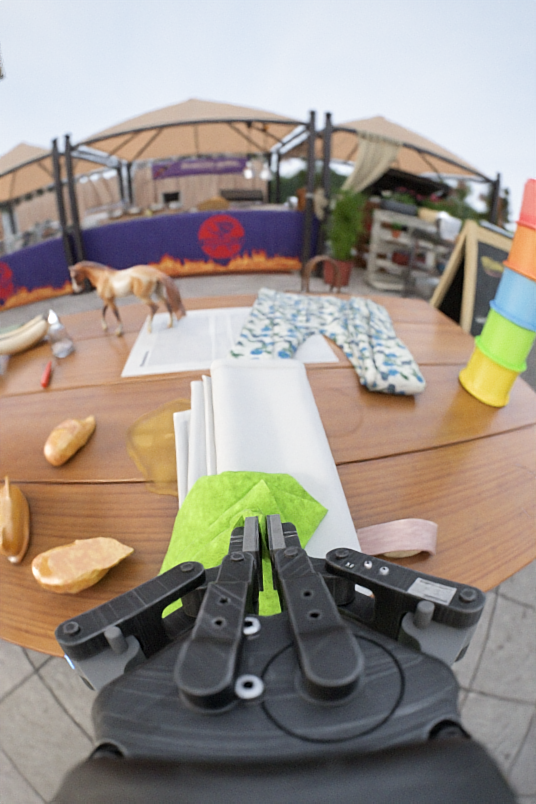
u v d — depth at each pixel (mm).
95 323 567
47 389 380
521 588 670
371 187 4491
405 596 65
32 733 288
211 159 4502
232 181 4975
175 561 167
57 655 127
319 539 188
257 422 246
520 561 174
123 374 406
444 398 368
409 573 73
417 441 305
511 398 372
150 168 4468
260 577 106
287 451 232
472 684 454
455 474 264
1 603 144
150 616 71
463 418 334
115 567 194
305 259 3436
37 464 269
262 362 286
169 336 499
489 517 218
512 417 335
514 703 322
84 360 443
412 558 200
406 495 250
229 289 3100
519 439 299
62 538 207
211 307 607
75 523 221
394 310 633
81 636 53
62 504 234
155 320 559
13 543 173
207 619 61
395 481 263
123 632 62
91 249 3154
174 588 81
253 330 465
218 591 73
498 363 320
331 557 92
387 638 51
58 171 2222
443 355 469
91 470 269
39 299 3321
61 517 223
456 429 318
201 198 5124
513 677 407
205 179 4862
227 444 224
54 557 164
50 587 147
